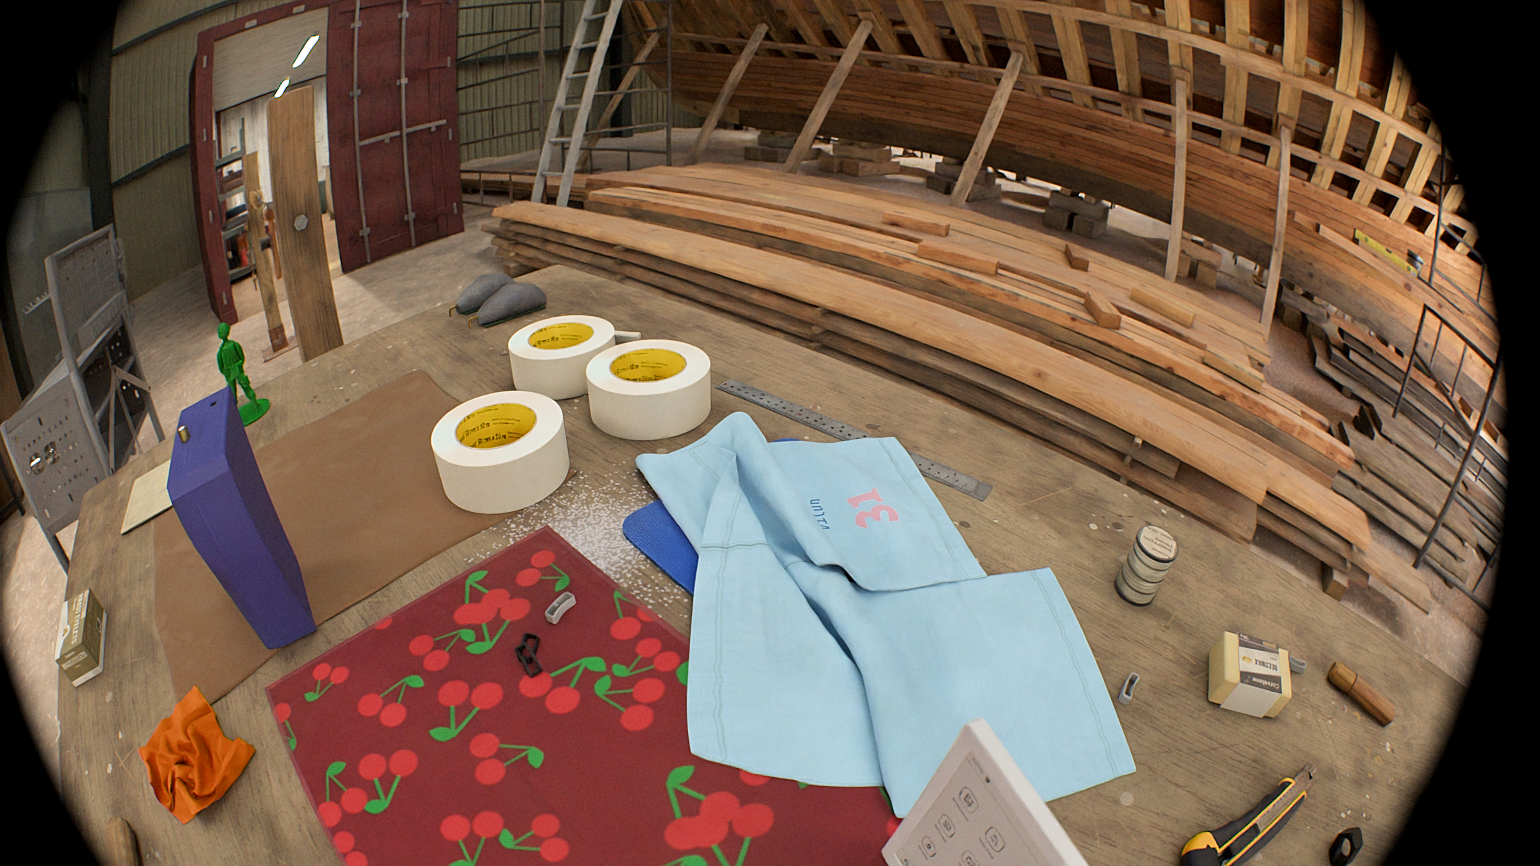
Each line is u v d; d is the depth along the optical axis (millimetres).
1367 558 1144
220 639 342
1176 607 406
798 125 7619
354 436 607
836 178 6880
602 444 603
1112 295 2349
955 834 201
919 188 6062
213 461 260
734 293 2365
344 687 337
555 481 535
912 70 5296
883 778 306
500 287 933
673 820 292
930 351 1899
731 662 387
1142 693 342
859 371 741
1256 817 211
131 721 235
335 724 309
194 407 311
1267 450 1660
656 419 599
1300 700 289
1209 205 4298
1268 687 284
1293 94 2129
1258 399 1643
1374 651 294
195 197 3162
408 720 326
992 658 384
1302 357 3340
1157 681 348
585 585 445
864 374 735
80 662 231
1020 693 357
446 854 251
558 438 529
